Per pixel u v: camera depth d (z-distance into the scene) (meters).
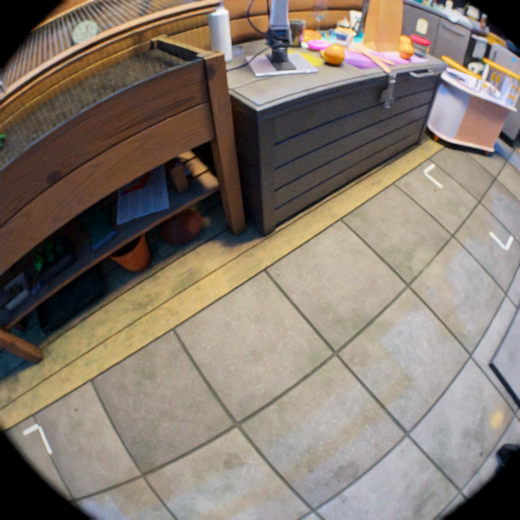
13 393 0.803
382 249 1.202
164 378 0.926
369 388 0.890
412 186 1.416
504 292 1.050
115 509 0.598
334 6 1.220
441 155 1.587
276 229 1.271
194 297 1.103
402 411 0.828
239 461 0.765
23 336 0.973
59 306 1.054
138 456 0.750
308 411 0.861
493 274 1.103
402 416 0.817
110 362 0.948
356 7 1.288
